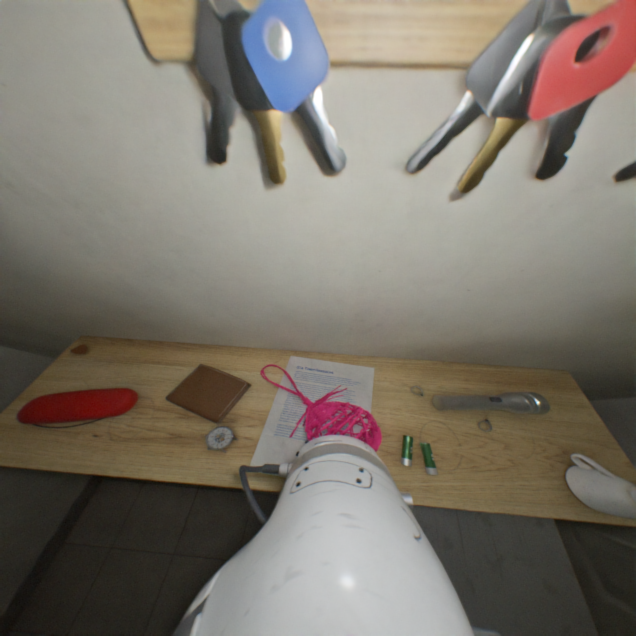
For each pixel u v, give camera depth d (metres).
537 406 0.325
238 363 0.405
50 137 0.114
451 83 0.086
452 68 0.082
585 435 0.334
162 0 0.066
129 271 0.222
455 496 0.284
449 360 0.411
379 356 0.422
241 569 0.081
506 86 0.068
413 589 0.063
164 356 0.412
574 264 0.167
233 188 0.132
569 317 0.238
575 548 0.673
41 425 0.311
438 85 0.086
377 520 0.081
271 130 0.083
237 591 0.073
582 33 0.057
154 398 0.361
